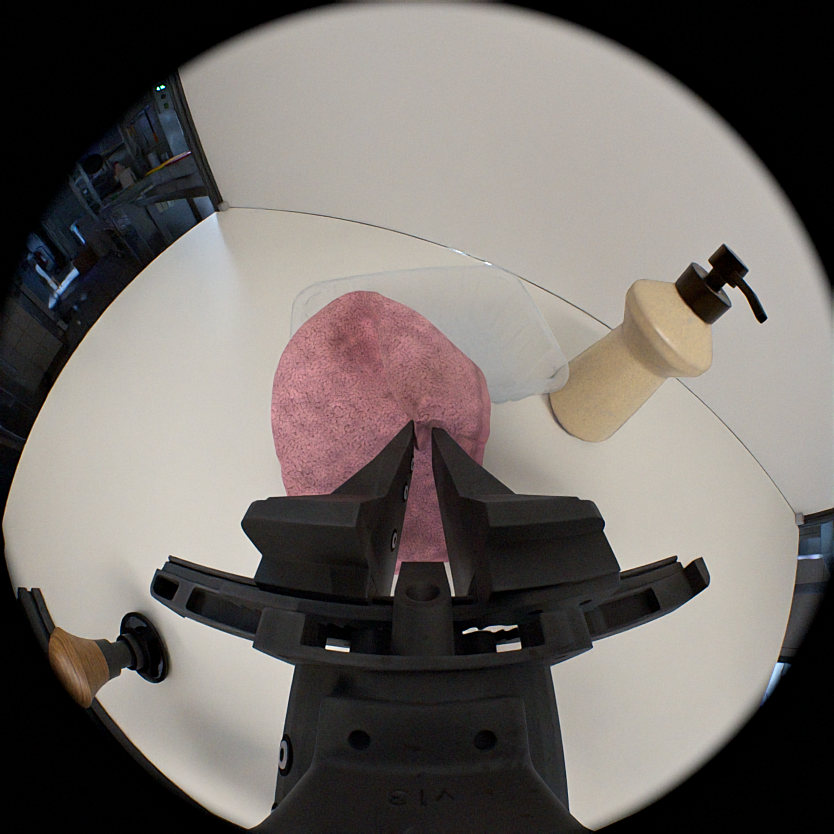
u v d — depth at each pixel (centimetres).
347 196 27.5
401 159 20.5
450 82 11.0
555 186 16.6
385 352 12.9
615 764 8.9
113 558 13.9
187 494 17.2
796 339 8.9
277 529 5.0
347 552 5.4
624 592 5.3
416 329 12.9
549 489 19.0
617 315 24.1
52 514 13.4
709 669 11.6
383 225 30.1
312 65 10.4
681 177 8.9
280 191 29.7
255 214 33.5
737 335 14.9
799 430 12.9
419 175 21.7
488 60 8.1
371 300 12.9
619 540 17.6
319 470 12.7
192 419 19.5
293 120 17.7
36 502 13.1
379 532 6.9
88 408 19.1
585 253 20.8
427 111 14.5
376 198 26.5
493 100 11.6
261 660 13.3
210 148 22.5
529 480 19.2
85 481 15.9
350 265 27.0
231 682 12.1
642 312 10.2
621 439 20.9
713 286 7.2
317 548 5.4
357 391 13.8
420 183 22.6
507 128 13.6
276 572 5.5
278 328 23.3
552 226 20.3
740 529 17.6
